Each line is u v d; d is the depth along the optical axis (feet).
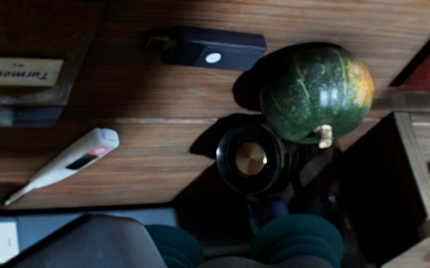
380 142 1.900
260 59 1.505
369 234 1.935
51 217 1.933
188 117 1.670
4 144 1.604
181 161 1.873
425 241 1.753
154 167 1.872
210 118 1.709
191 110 1.641
